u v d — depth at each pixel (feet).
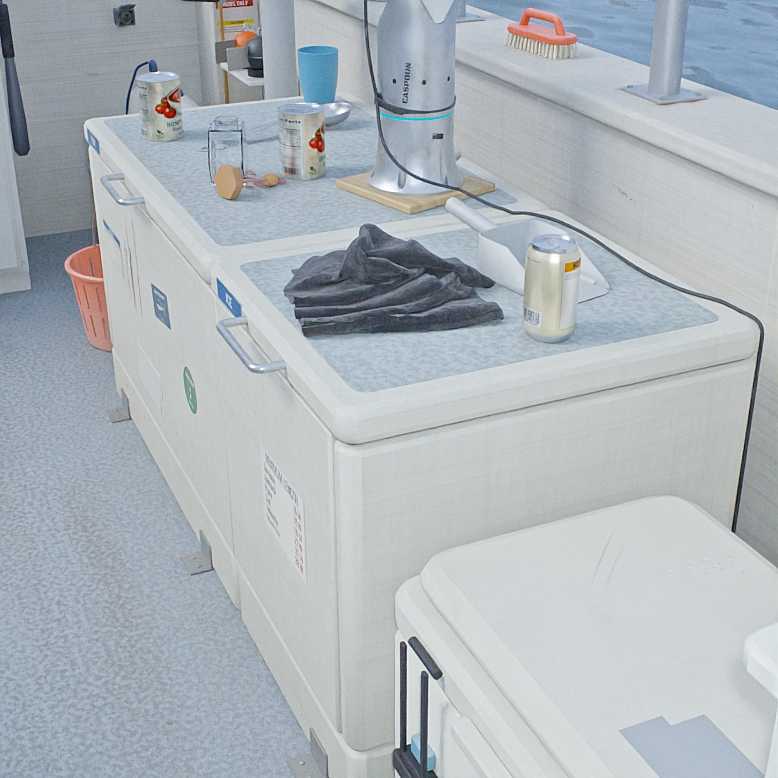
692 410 5.101
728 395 5.153
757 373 5.289
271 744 5.756
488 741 3.978
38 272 11.171
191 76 12.022
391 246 5.260
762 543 5.975
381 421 4.464
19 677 6.185
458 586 4.325
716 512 5.428
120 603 6.732
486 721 3.970
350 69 9.646
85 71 11.584
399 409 4.479
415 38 6.146
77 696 6.057
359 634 4.858
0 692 6.084
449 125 6.447
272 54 9.126
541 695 3.823
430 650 4.309
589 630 4.103
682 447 5.168
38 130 11.631
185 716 5.928
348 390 4.546
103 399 8.915
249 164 7.138
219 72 11.518
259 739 5.786
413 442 4.571
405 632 4.512
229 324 5.250
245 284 5.484
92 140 7.864
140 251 7.198
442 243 5.943
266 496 5.590
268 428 5.346
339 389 4.554
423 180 6.299
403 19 6.111
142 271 7.256
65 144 11.790
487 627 4.123
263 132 7.767
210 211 6.380
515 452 4.794
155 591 6.830
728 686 3.851
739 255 5.724
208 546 6.939
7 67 10.236
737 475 5.393
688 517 4.721
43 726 5.868
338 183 6.714
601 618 4.160
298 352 4.844
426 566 4.482
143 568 7.027
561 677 3.891
